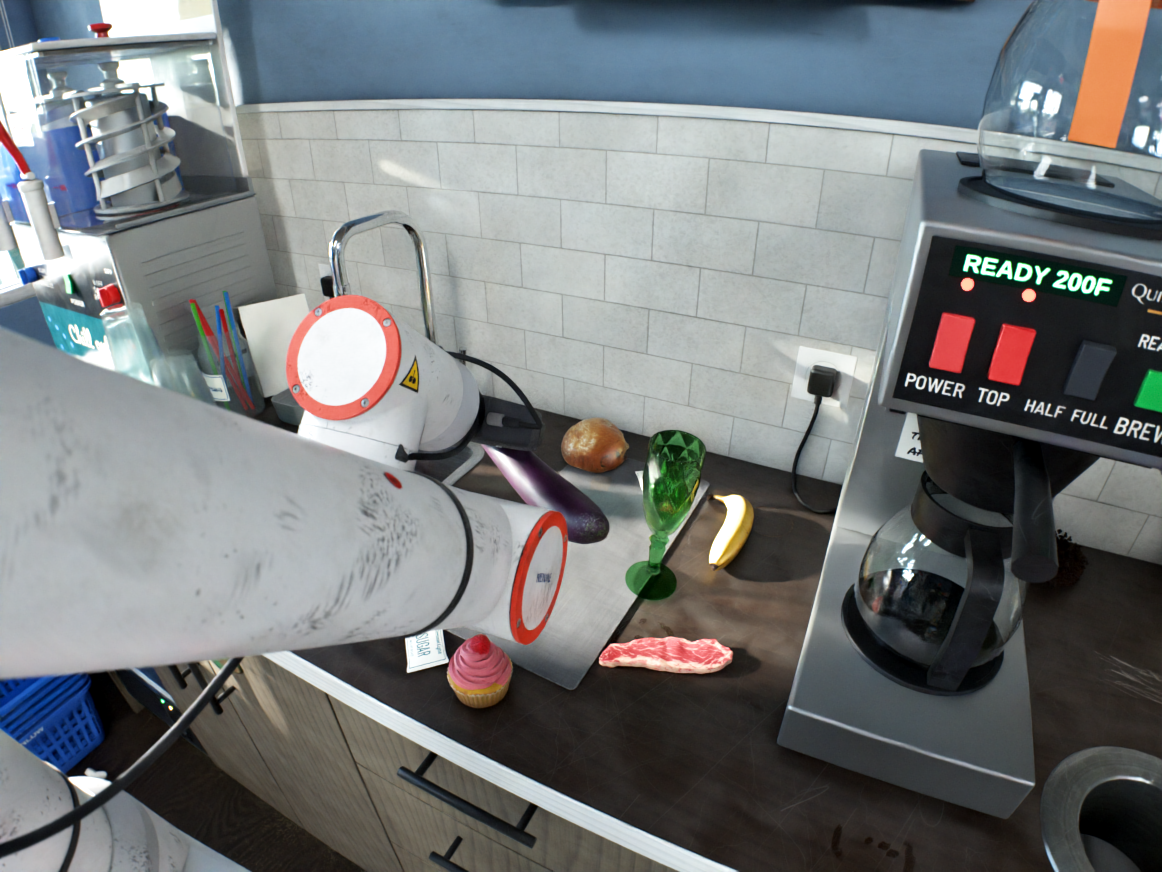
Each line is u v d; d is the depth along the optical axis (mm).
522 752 570
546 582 371
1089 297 299
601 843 598
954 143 671
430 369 411
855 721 513
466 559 276
